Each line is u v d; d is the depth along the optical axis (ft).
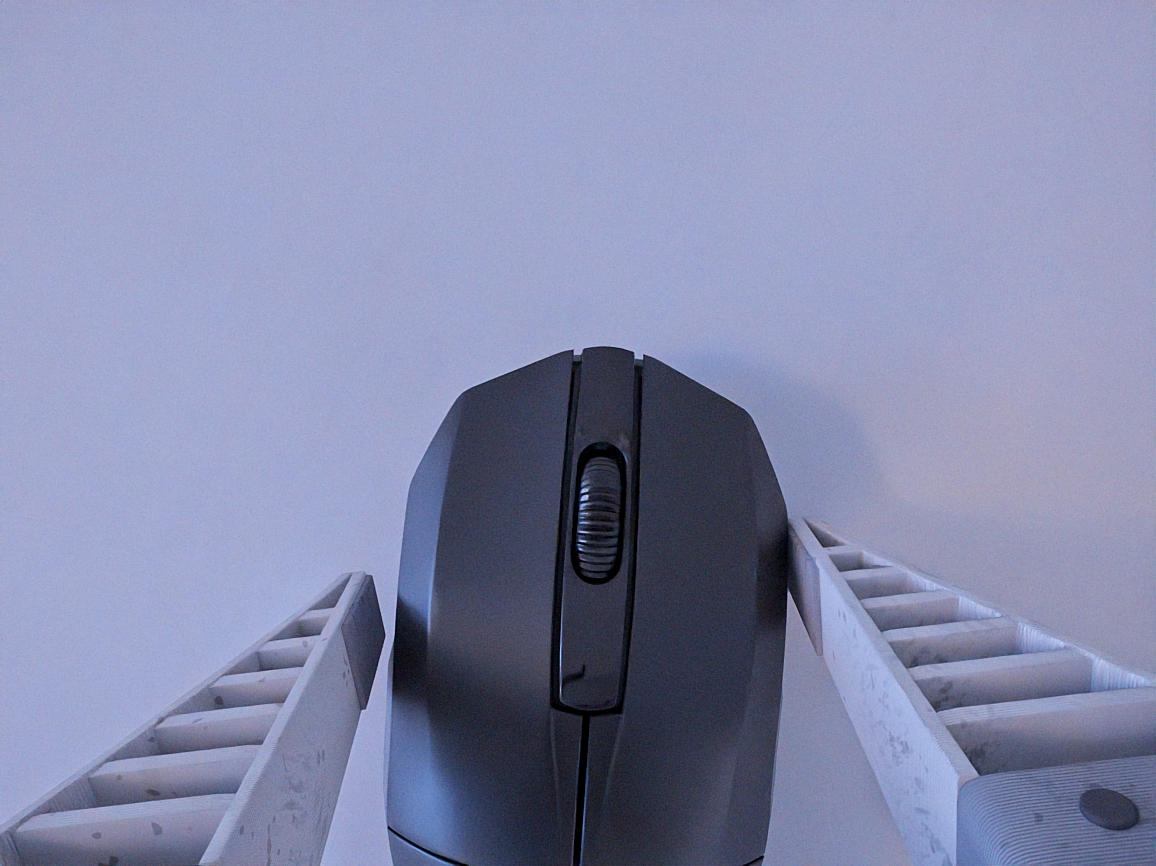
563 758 0.421
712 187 0.537
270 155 0.541
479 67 0.540
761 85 0.538
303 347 0.538
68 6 0.544
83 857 0.325
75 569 0.537
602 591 0.433
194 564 0.536
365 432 0.537
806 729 0.530
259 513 0.536
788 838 0.529
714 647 0.440
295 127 0.541
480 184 0.539
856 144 0.537
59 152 0.542
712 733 0.434
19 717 0.536
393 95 0.540
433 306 0.538
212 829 0.321
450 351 0.537
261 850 0.322
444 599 0.448
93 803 0.350
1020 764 0.316
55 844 0.323
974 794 0.278
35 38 0.544
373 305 0.538
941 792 0.299
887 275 0.535
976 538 0.531
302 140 0.541
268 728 0.375
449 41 0.541
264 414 0.538
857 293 0.535
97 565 0.537
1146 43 0.536
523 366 0.489
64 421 0.539
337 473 0.536
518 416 0.476
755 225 0.536
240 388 0.538
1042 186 0.535
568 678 0.422
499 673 0.433
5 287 0.541
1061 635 0.351
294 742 0.366
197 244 0.540
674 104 0.538
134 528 0.537
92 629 0.536
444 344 0.537
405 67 0.541
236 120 0.541
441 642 0.443
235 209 0.540
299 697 0.381
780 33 0.538
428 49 0.541
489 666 0.435
